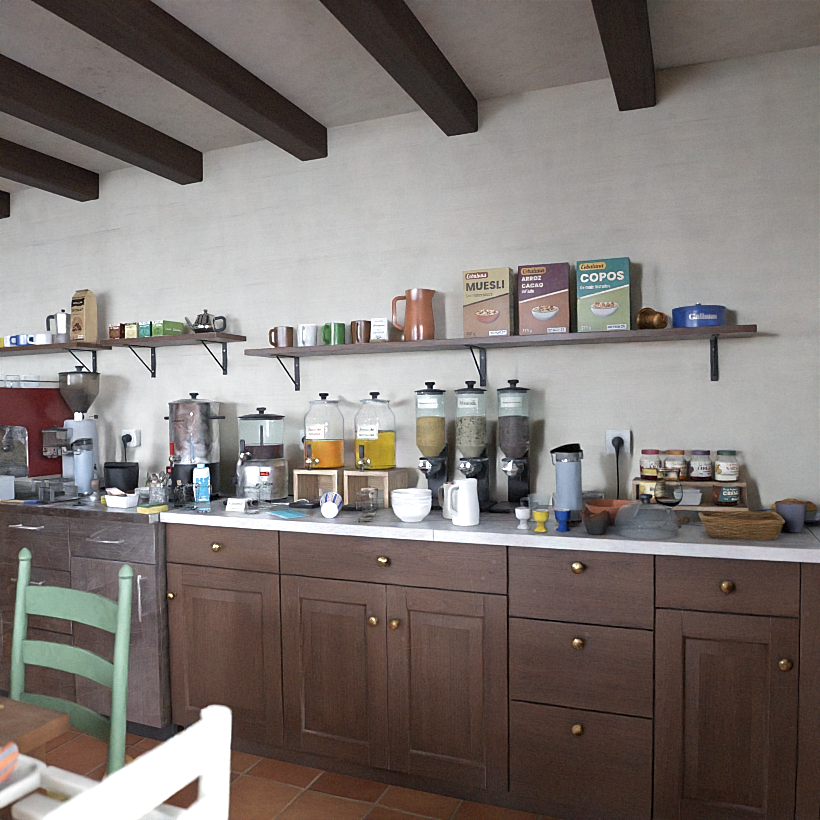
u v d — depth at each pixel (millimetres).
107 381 3409
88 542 2633
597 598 1962
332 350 2674
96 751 2516
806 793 1758
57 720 1164
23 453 3135
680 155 2396
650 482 2230
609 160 2488
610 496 2500
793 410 2272
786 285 2274
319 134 2859
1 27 2044
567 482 2124
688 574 1869
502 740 2072
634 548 1897
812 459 2252
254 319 3071
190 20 2056
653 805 1924
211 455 2911
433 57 2205
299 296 2982
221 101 2352
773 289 2290
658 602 1899
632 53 2041
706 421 2375
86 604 1509
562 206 2555
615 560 1942
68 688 2691
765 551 1771
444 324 2735
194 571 2502
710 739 1850
